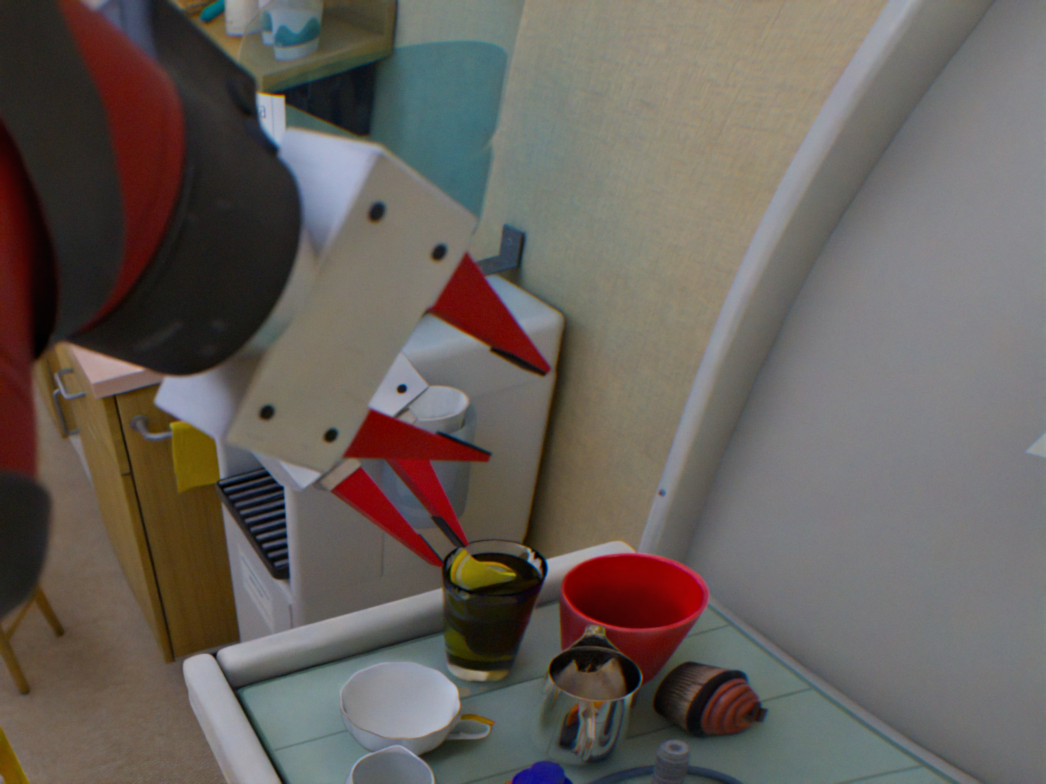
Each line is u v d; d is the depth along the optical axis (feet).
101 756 6.273
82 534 8.200
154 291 0.874
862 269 2.359
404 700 2.710
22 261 0.708
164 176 0.808
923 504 2.374
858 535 2.543
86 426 6.186
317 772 2.639
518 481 3.803
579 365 3.442
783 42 2.502
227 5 4.421
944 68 2.212
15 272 0.687
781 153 2.520
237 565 4.877
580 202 3.181
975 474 2.266
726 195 2.668
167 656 6.427
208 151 0.839
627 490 3.416
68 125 0.723
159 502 5.422
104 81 0.756
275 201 0.905
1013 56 2.133
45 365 8.388
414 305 1.130
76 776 6.181
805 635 2.812
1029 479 2.194
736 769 2.434
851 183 2.329
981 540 2.298
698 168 2.731
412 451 1.382
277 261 0.924
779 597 2.854
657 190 2.872
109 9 0.914
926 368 2.289
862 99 2.201
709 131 2.685
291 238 0.926
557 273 3.396
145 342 0.943
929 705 2.543
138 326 0.913
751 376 2.673
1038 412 2.153
